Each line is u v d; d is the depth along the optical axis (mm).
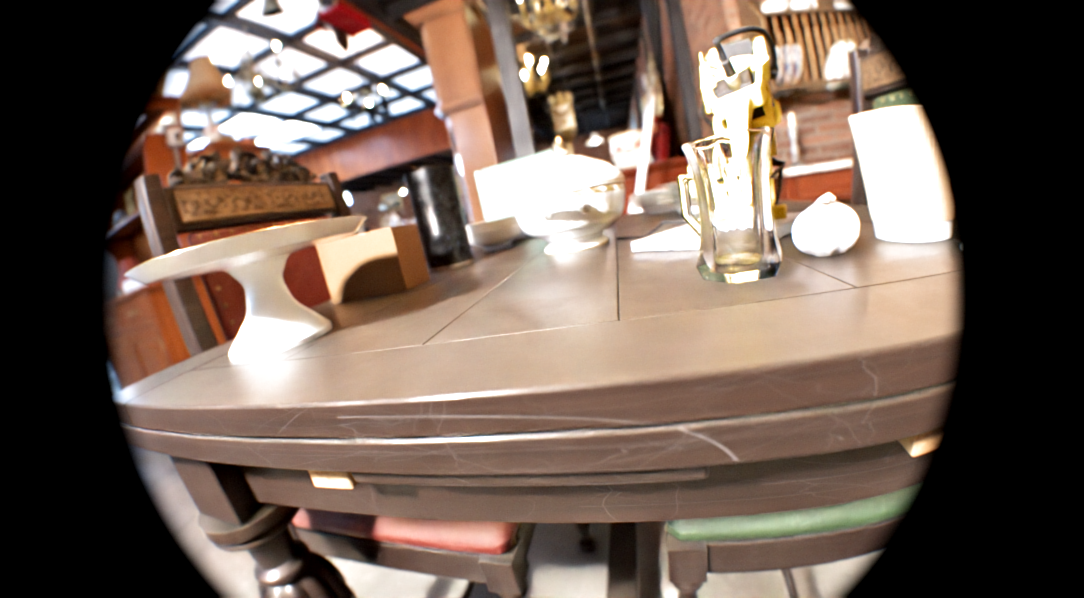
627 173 2225
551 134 8912
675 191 869
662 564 804
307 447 217
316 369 270
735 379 152
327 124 6971
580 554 882
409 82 6164
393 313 422
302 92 5160
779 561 373
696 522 388
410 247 601
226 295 531
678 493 252
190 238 497
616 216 611
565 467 181
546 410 174
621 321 238
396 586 872
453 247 755
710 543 389
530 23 3297
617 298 294
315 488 332
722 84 301
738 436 158
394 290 580
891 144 254
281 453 225
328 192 776
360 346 310
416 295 515
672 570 400
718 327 196
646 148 1779
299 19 3551
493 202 1640
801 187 1276
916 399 136
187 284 471
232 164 581
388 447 202
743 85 285
